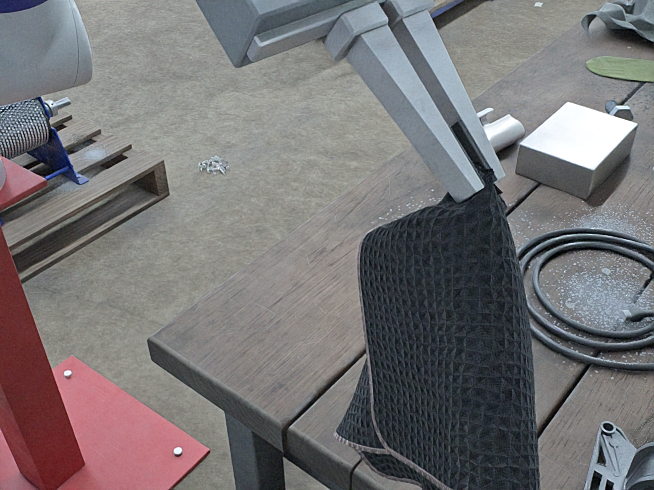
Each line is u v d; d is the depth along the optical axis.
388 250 0.379
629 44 1.289
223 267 2.210
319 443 0.661
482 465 0.349
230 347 0.752
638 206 0.927
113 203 2.436
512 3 3.753
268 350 0.748
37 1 1.038
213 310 0.793
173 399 1.829
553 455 0.648
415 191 0.958
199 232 2.341
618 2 1.347
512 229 0.894
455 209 0.343
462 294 0.348
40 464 1.554
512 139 1.019
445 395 0.365
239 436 0.849
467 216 0.338
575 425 0.672
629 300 0.798
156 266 2.217
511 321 0.348
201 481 1.651
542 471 0.636
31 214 2.192
